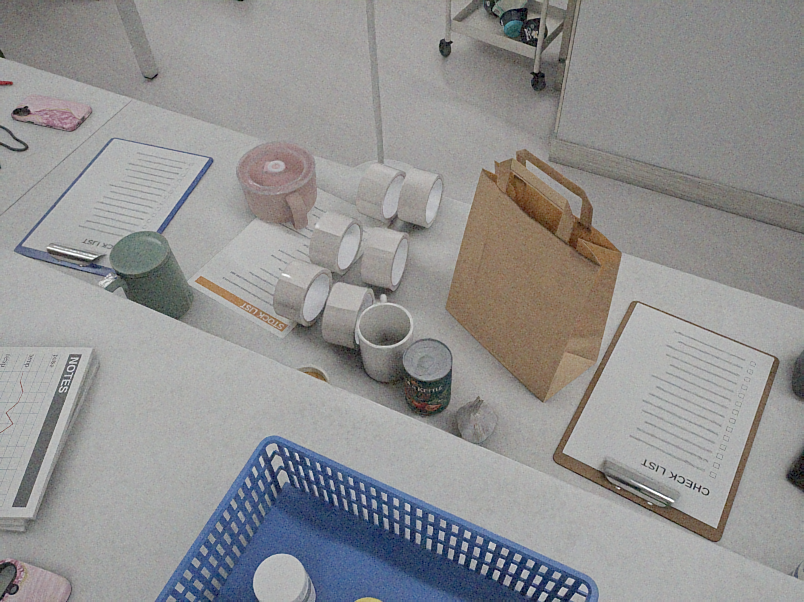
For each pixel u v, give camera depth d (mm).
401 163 2515
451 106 2727
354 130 2654
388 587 624
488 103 2732
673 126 2217
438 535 610
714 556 636
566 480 947
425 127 2654
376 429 723
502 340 1034
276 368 771
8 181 1339
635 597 617
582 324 975
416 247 1210
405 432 720
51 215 1274
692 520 907
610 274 882
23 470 686
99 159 1364
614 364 1051
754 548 886
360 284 1163
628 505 924
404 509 604
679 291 1137
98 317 820
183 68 2927
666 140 2264
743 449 964
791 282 2159
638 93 2187
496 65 2882
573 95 2295
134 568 643
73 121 1427
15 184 1334
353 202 1280
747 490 932
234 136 1402
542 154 2545
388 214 1245
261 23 3119
